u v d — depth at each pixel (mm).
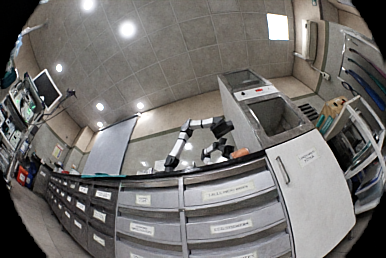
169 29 1501
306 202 263
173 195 494
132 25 1302
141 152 1791
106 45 1422
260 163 486
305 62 1530
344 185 168
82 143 2421
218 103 2132
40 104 460
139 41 1562
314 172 328
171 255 279
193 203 446
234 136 1318
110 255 221
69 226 292
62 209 420
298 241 155
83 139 2494
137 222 407
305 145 440
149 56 1814
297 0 622
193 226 367
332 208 151
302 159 403
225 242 285
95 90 2048
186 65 2047
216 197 441
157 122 2252
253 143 678
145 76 2096
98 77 1849
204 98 2376
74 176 742
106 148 2075
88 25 942
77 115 2417
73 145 2197
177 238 334
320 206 206
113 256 222
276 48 1747
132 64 1858
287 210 287
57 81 1429
